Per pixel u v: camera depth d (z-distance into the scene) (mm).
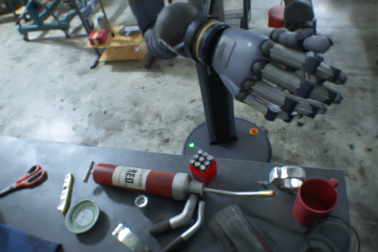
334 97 253
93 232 678
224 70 315
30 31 3495
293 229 596
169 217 670
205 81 1225
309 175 674
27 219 736
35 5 3214
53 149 899
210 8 353
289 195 650
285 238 587
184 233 614
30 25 3484
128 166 797
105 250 642
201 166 658
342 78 254
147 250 604
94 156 846
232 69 296
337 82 258
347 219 586
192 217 659
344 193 626
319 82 510
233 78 298
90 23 3371
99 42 2616
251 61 270
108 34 2731
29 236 688
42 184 809
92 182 782
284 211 627
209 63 354
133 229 665
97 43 2610
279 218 618
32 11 3212
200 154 685
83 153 863
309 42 238
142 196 677
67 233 688
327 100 254
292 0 638
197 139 1628
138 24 667
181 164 768
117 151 843
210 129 1501
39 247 663
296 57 247
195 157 679
